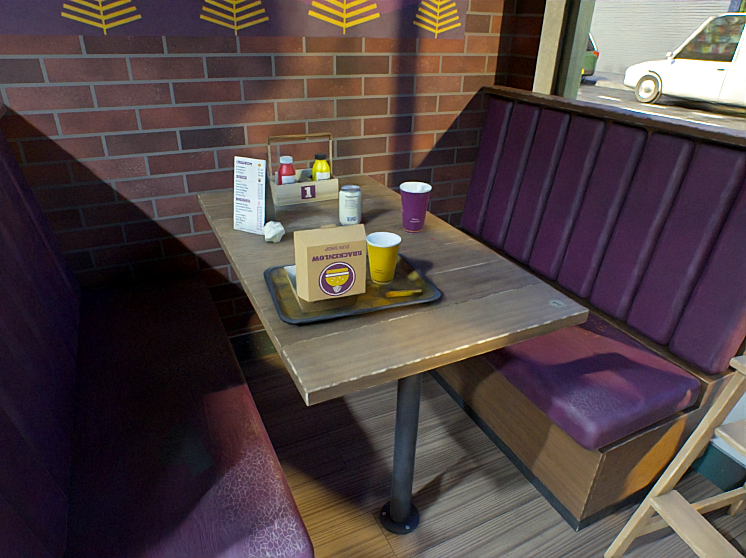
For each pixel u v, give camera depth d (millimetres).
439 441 1742
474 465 1650
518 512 1492
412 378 1190
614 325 1604
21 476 794
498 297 1134
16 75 1384
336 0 1674
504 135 2036
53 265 1431
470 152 2196
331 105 1827
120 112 1536
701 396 1376
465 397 1775
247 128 1729
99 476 1015
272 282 1145
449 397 1949
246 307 2034
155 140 1615
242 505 965
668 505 1187
